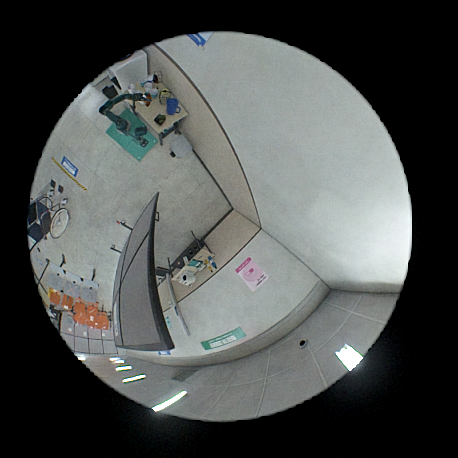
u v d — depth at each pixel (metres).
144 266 0.353
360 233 0.172
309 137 0.197
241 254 1.915
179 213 1.941
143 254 0.422
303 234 0.796
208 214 2.393
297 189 0.519
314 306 0.713
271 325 0.918
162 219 1.781
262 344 0.758
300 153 0.306
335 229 0.370
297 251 1.168
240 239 2.100
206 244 2.537
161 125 0.497
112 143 0.512
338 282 0.487
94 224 0.838
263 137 0.402
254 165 0.707
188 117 0.591
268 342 0.740
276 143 0.375
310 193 0.435
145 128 0.279
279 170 0.535
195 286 2.043
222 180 1.599
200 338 1.224
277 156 0.452
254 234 1.981
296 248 1.141
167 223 1.897
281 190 0.680
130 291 0.344
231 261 1.948
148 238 0.462
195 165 1.551
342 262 0.382
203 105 0.379
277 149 0.406
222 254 2.144
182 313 1.768
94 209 0.759
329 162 0.198
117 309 0.394
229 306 1.454
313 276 0.974
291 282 1.154
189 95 0.303
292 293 1.050
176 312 1.711
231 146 0.692
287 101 0.122
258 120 0.313
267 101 0.176
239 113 0.334
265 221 1.500
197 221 2.326
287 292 1.106
